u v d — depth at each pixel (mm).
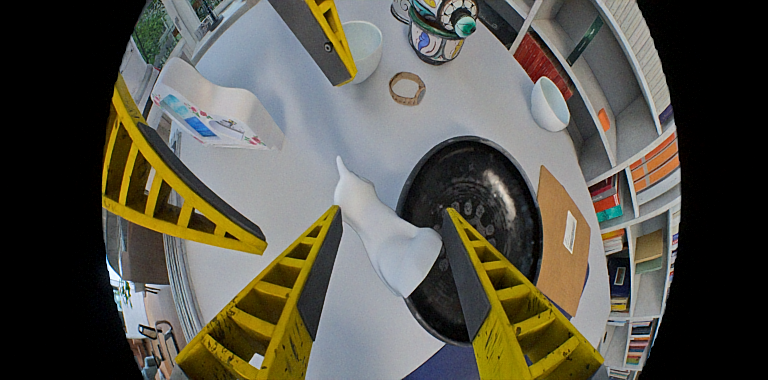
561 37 347
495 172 260
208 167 281
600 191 339
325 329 237
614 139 268
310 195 280
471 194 270
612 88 276
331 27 58
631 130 174
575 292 245
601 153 355
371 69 285
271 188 279
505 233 255
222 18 682
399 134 309
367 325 242
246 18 419
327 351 228
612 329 313
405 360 231
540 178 302
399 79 332
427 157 219
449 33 255
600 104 293
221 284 232
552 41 316
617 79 224
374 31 286
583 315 236
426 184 254
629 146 180
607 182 304
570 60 284
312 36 56
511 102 345
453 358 229
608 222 324
